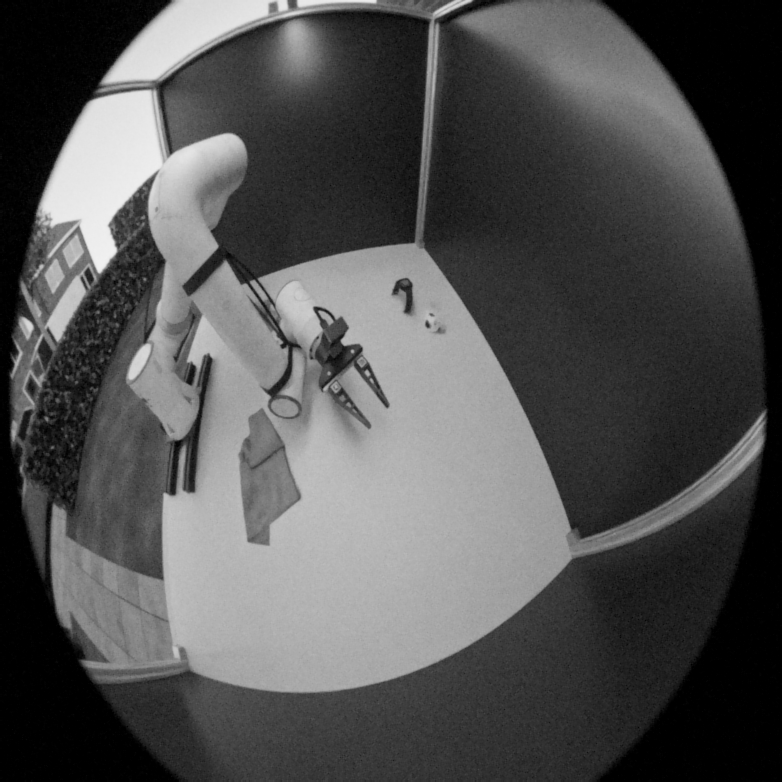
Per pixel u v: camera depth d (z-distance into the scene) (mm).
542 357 453
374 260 890
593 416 321
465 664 231
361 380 586
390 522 420
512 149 336
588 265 270
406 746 93
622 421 248
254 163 515
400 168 714
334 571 366
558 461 434
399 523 419
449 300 767
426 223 879
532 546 378
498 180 422
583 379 340
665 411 150
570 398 382
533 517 411
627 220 155
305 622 307
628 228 159
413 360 623
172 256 171
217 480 429
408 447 500
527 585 336
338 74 383
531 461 480
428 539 403
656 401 169
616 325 239
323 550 385
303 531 400
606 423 288
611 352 261
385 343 652
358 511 429
